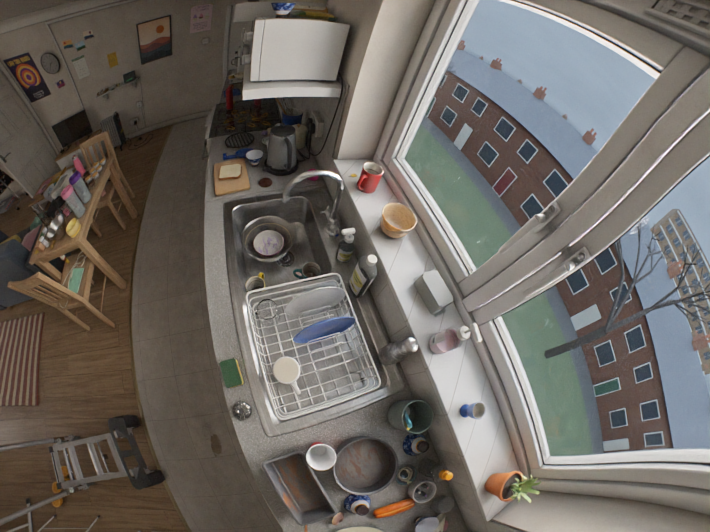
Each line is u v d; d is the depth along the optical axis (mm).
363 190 870
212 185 962
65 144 1165
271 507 439
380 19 446
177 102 2216
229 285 767
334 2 598
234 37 1491
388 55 580
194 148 2289
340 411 661
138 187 1820
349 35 598
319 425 626
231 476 996
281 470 520
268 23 427
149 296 1406
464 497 500
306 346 745
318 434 611
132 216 1612
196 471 923
